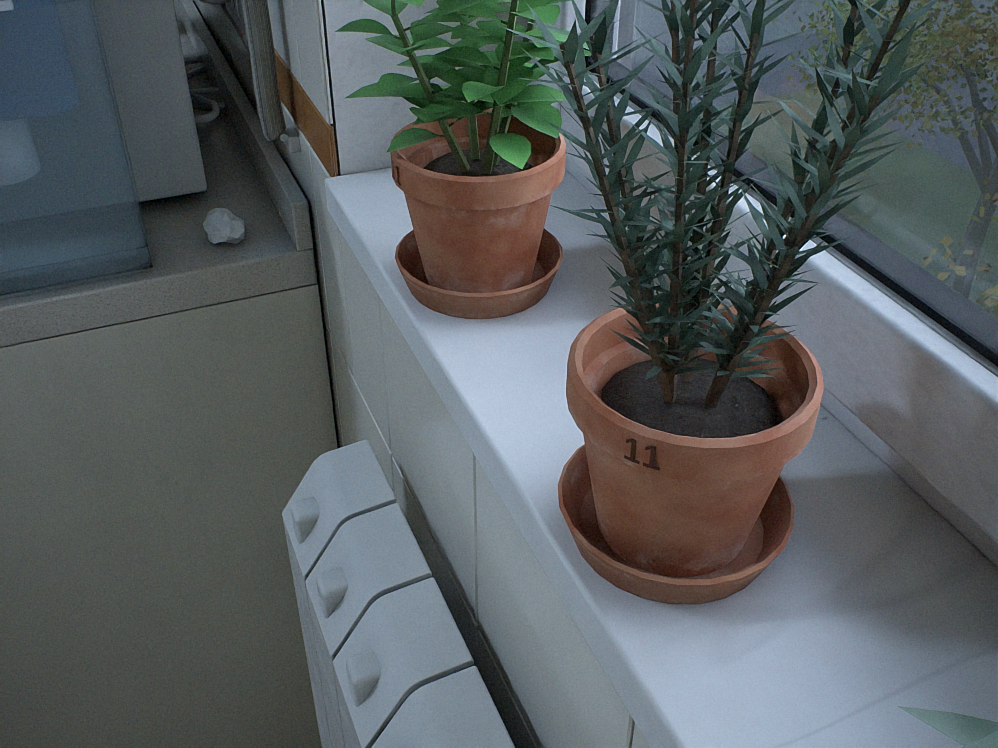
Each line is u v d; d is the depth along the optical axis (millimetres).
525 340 631
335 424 1116
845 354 510
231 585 1170
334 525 757
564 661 542
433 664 642
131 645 1163
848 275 511
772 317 562
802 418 409
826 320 518
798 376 450
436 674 637
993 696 421
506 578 612
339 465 796
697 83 411
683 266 396
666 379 433
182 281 934
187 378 994
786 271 380
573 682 536
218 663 1234
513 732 682
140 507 1059
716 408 442
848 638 445
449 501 703
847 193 347
